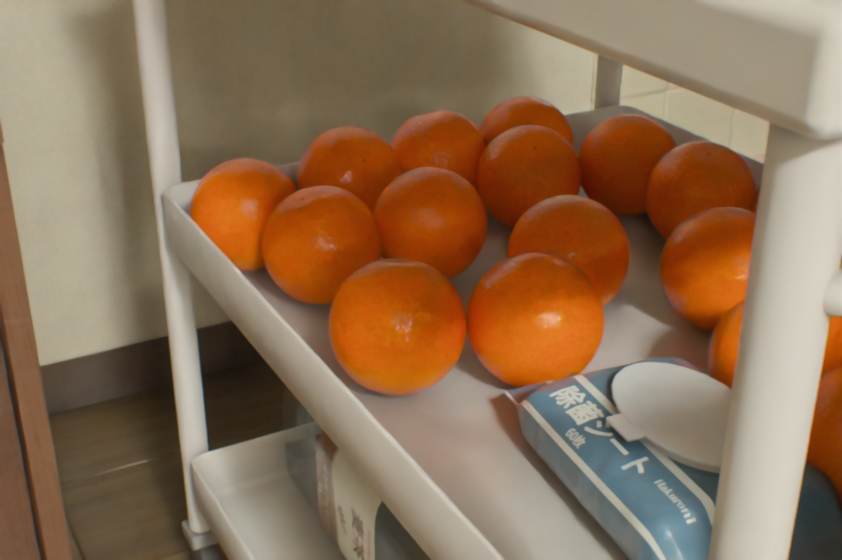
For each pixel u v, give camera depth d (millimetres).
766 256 284
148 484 1122
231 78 1184
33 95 1095
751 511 314
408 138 841
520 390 613
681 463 516
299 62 1214
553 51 1365
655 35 290
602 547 527
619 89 982
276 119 1227
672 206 780
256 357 1330
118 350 1241
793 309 286
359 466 573
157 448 1177
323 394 597
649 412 543
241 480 945
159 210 828
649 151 827
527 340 605
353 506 804
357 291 611
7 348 737
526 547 527
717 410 544
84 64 1107
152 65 779
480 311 621
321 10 1203
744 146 1581
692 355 684
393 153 824
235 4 1156
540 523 542
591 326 615
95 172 1154
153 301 1242
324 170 802
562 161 805
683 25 280
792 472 308
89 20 1093
